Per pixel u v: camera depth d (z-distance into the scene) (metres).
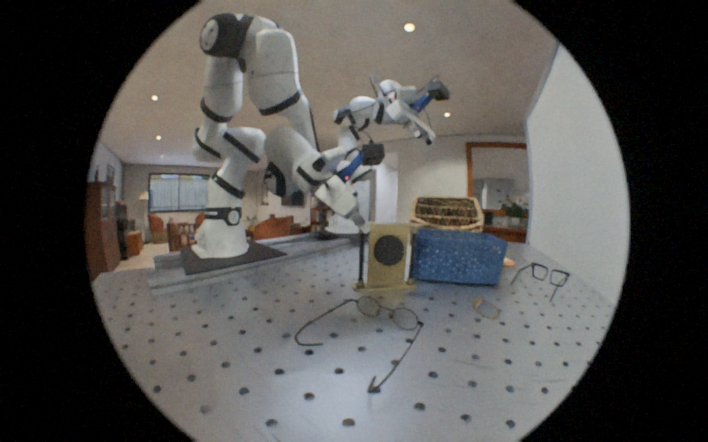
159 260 0.338
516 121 1.595
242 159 0.432
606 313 0.107
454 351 0.191
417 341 0.224
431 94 0.426
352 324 0.271
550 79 0.333
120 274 0.218
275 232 2.687
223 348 0.169
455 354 0.185
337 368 0.177
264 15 0.561
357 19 0.704
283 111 0.326
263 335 0.218
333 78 1.421
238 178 0.449
